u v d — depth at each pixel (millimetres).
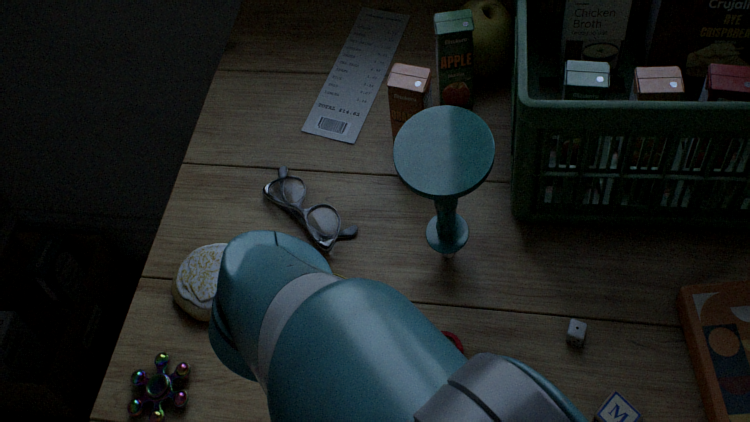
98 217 1672
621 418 630
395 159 661
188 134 1407
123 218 1660
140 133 1429
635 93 721
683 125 650
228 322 407
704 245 756
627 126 660
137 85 1326
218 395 724
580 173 716
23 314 1716
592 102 653
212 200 866
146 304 794
